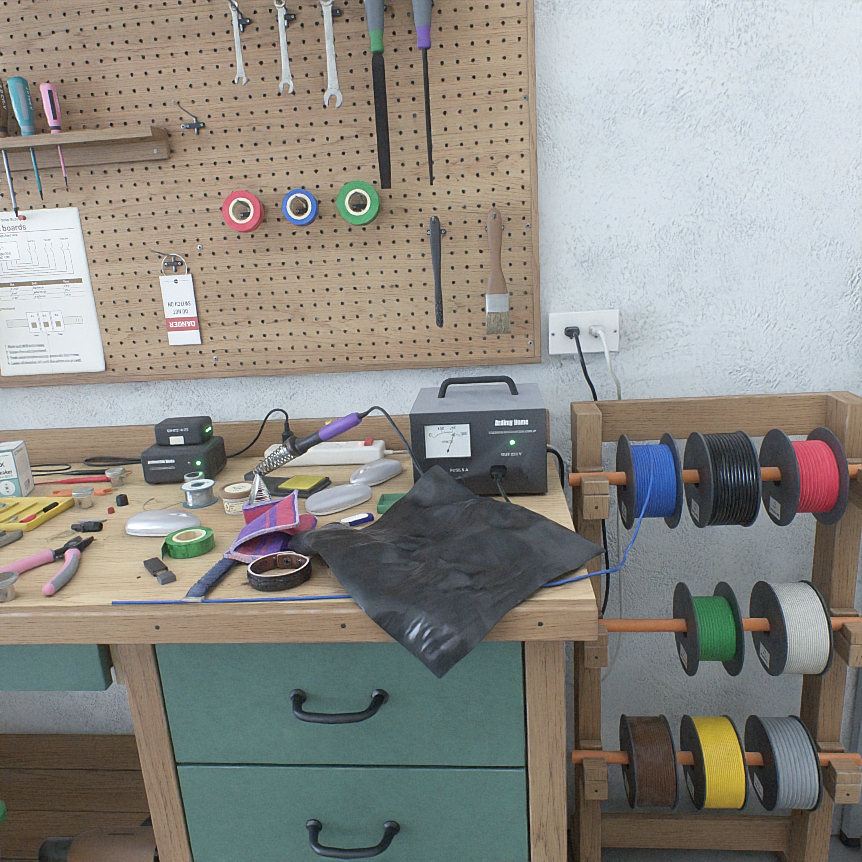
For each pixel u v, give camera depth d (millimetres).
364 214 1147
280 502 911
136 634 769
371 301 1251
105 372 1305
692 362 1229
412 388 1285
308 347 1259
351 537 827
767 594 1119
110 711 1533
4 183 1231
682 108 1127
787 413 1137
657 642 1375
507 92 1122
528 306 1206
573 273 1208
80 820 1297
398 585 758
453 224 1182
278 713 839
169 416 1342
